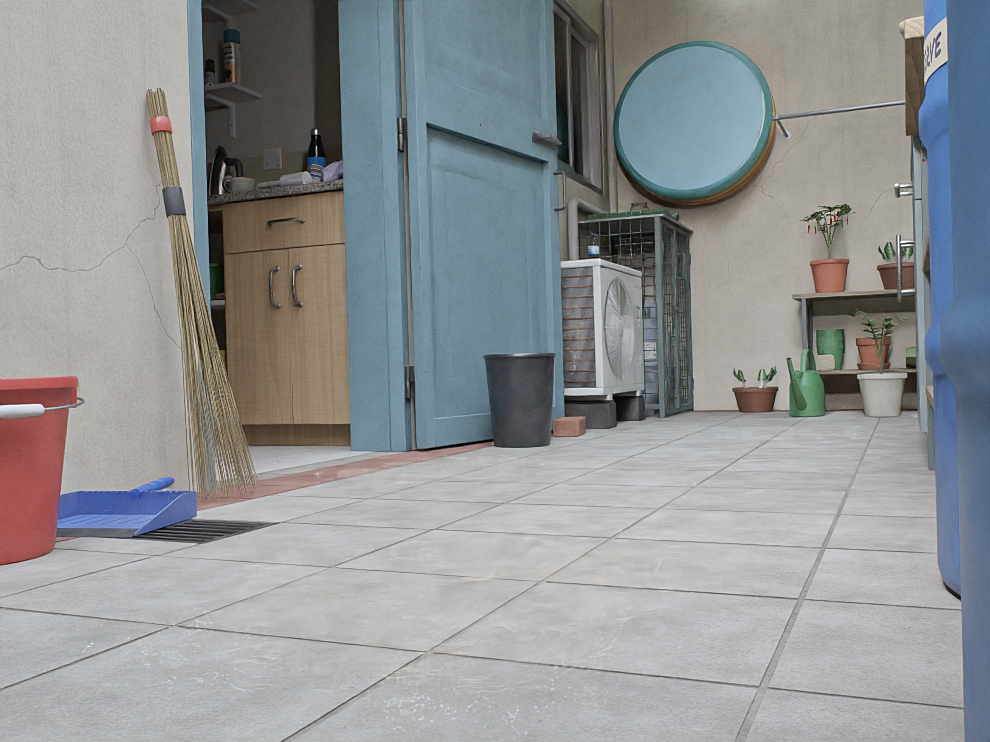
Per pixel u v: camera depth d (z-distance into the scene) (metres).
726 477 2.125
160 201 2.051
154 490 1.831
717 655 0.847
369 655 0.877
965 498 0.540
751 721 0.696
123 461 1.937
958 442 0.561
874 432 3.271
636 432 3.570
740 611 0.994
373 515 1.718
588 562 1.259
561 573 1.197
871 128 4.660
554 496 1.898
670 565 1.227
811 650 0.854
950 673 0.783
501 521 1.611
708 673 0.799
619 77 5.157
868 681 0.769
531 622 0.974
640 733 0.675
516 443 3.035
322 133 3.797
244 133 3.947
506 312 3.447
